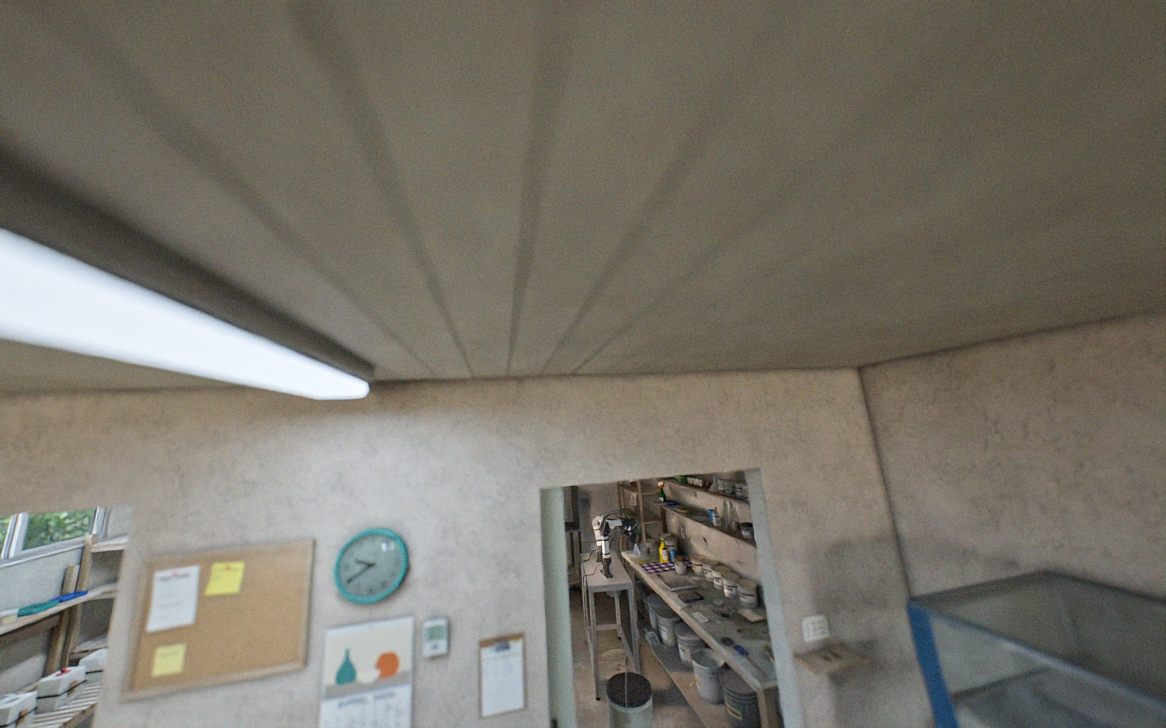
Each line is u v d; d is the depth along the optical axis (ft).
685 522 12.275
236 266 1.568
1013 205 1.477
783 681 5.155
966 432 4.852
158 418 4.165
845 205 1.401
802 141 1.061
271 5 0.656
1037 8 0.742
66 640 8.516
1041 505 4.192
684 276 1.977
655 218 1.407
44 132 0.878
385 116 0.894
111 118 0.853
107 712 3.563
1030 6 0.738
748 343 3.814
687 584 9.768
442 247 1.520
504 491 4.728
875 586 5.469
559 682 4.749
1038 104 0.982
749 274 2.006
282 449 4.339
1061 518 4.045
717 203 1.336
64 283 1.112
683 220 1.433
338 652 3.995
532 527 4.699
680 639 9.986
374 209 1.245
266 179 1.076
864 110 0.966
